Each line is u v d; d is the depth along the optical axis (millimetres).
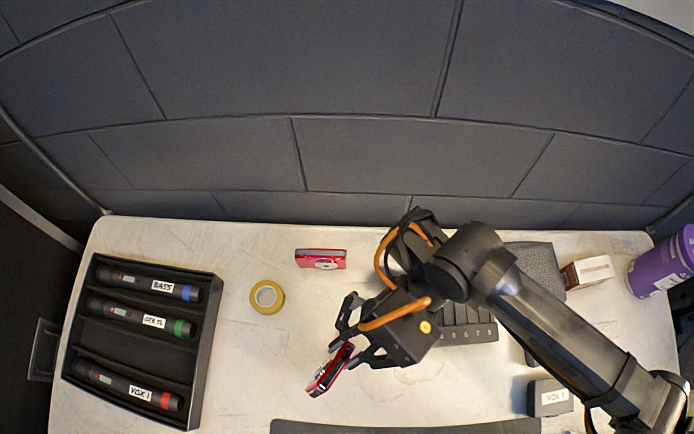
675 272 409
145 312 515
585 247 604
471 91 372
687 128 340
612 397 182
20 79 324
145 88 379
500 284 265
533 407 428
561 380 240
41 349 491
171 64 347
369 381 499
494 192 572
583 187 532
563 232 626
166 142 485
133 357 498
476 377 491
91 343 504
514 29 285
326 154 505
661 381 169
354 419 466
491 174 524
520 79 344
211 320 531
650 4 203
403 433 447
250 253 625
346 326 448
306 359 521
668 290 1192
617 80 309
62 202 710
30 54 289
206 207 684
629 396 174
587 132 403
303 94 397
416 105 403
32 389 433
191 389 454
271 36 320
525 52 308
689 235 391
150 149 502
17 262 458
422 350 270
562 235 622
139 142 484
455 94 380
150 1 265
